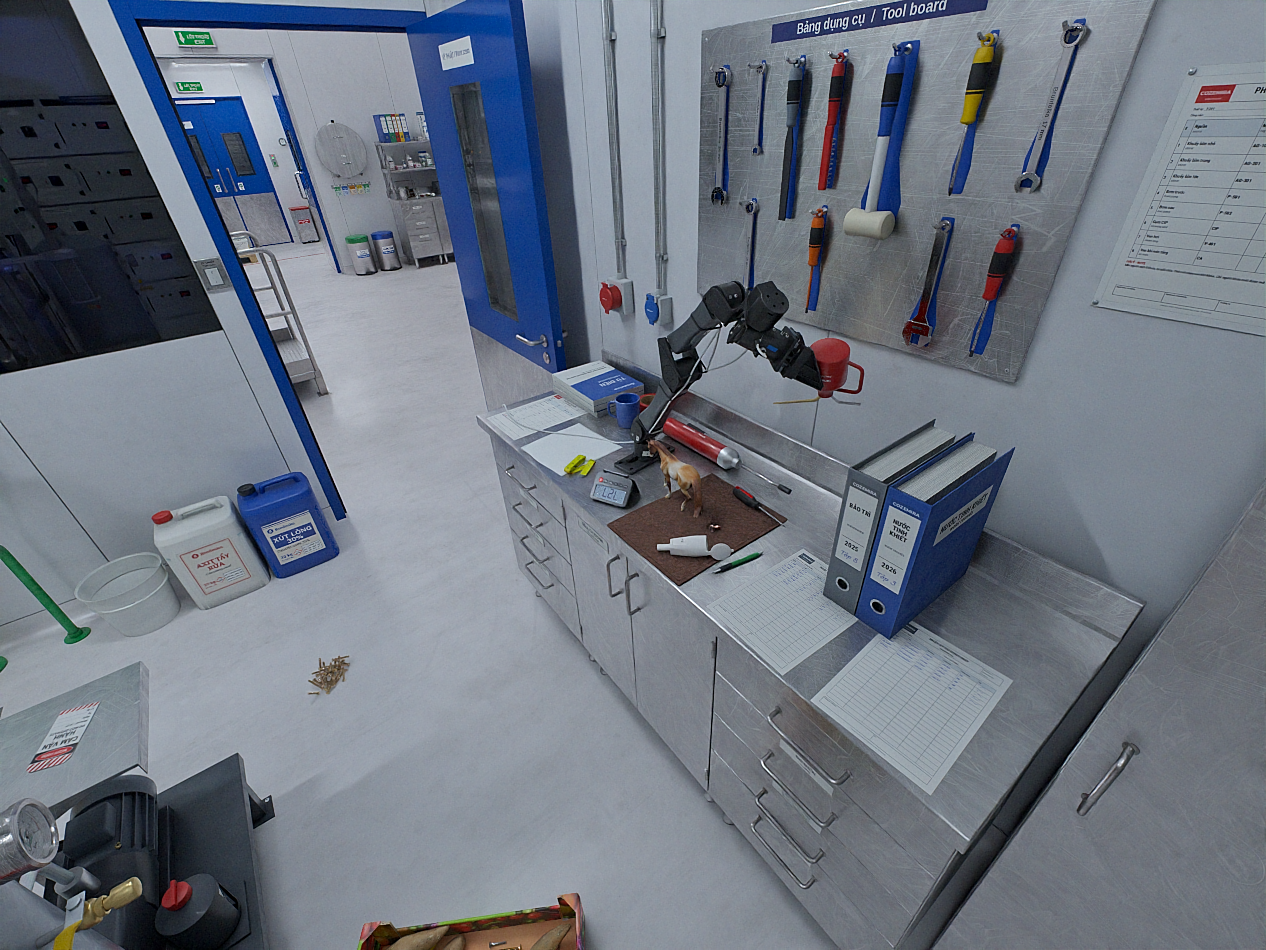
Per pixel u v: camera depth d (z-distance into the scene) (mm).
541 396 2037
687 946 1385
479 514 2948
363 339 5476
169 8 1852
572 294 2277
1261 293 759
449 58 2036
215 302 2257
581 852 1573
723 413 1684
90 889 1158
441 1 2259
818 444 1503
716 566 1238
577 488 1523
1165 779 673
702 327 1177
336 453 3575
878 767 857
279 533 2486
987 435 1130
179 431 2369
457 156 2288
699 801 1674
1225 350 810
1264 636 549
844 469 1385
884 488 931
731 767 1358
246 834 1430
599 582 1630
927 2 937
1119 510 991
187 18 1885
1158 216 813
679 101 1459
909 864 931
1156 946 763
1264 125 706
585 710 1948
